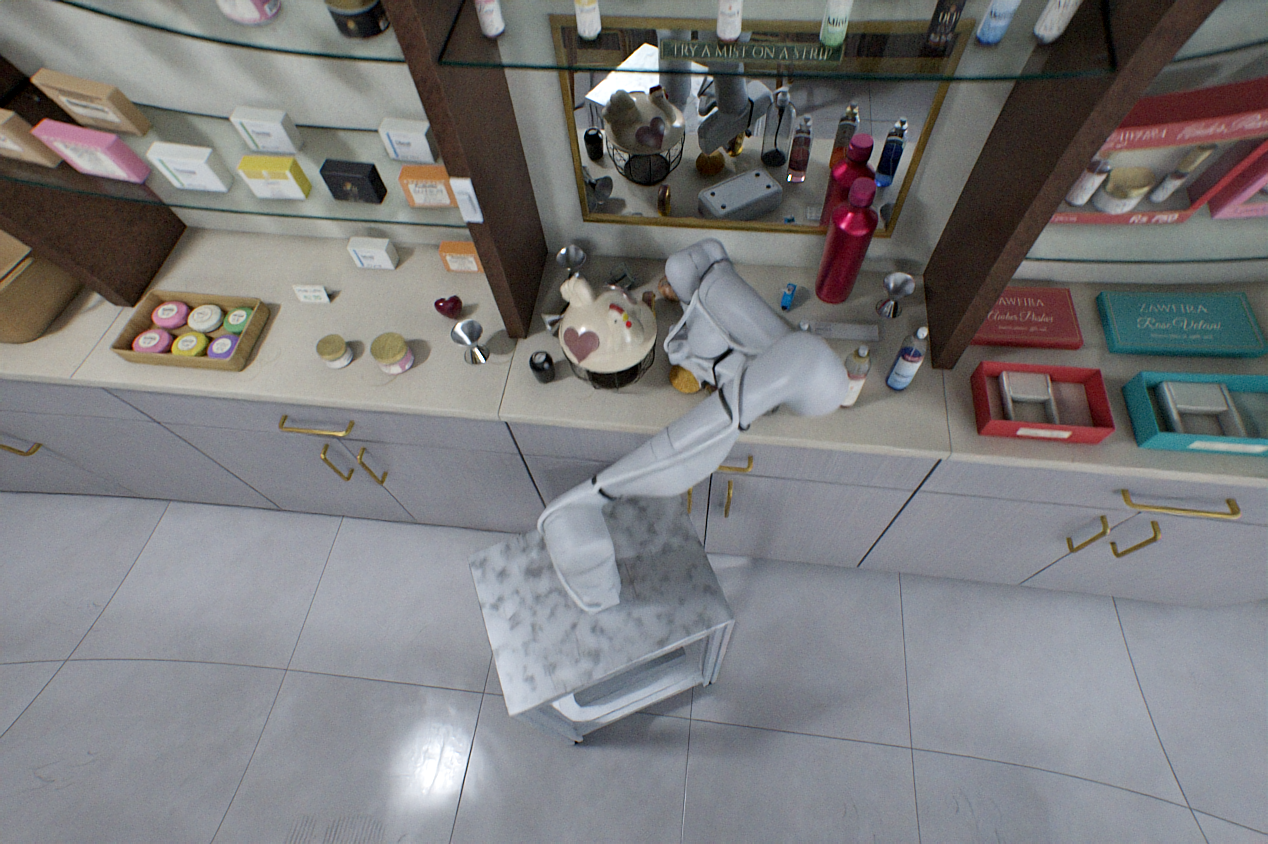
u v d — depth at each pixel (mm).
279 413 1497
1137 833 1712
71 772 1882
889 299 1402
